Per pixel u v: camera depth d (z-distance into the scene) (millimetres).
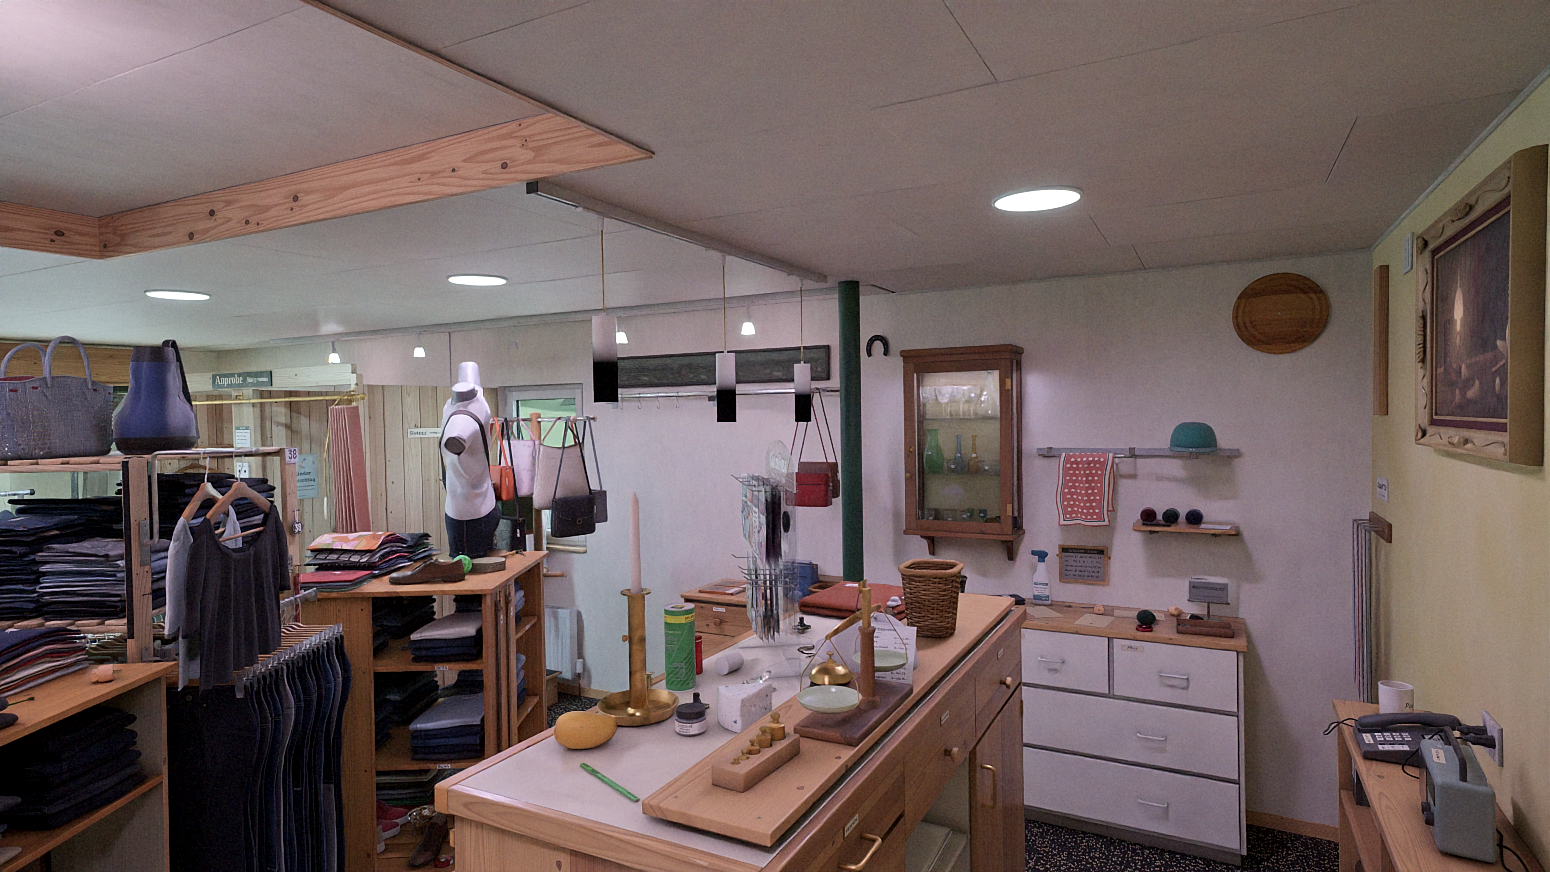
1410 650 2777
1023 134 1890
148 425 2458
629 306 4715
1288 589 3592
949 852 1952
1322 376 3510
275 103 2043
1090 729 3538
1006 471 3885
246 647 2292
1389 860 1910
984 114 1757
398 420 5055
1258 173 2270
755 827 1134
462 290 4041
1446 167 2264
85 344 6476
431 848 3253
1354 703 2558
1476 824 1677
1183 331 3745
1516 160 1643
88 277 3572
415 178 2353
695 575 5028
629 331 5202
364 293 4095
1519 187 1641
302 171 2590
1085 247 3247
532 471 4146
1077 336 3955
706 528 4979
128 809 2229
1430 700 2525
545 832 1253
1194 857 3419
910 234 2936
